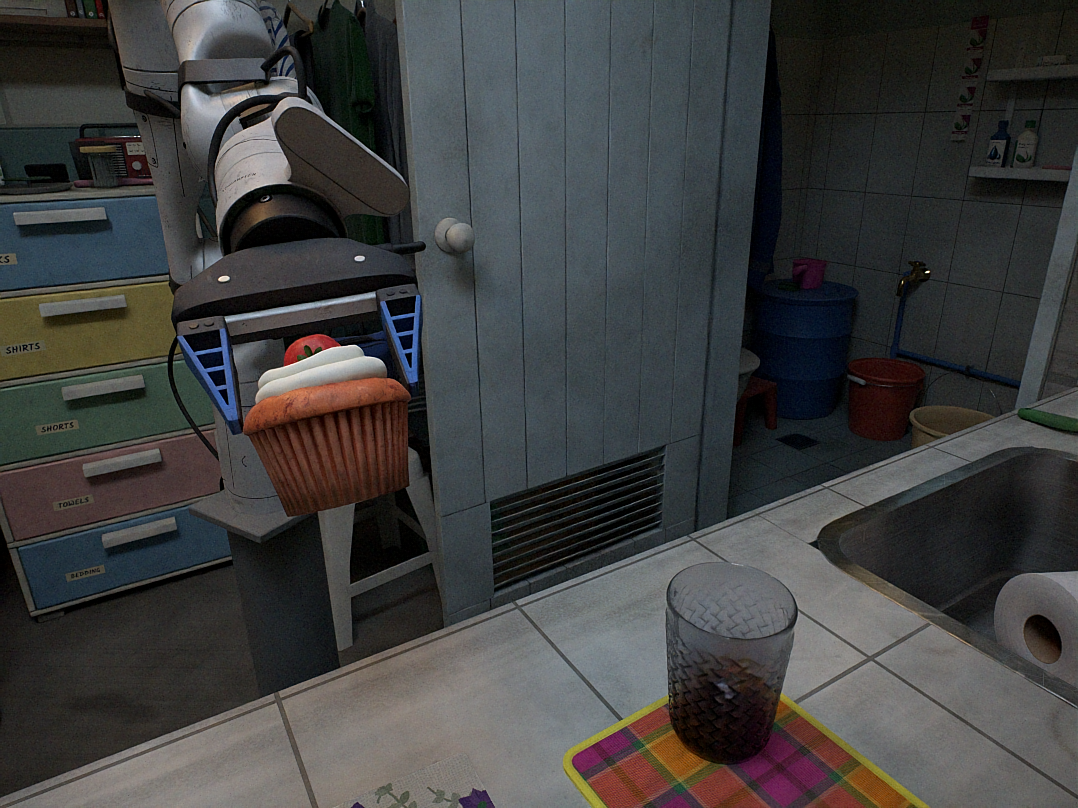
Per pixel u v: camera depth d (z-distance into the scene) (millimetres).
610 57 1400
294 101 395
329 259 392
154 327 1763
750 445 2796
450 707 510
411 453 1792
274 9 1678
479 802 437
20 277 1594
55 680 1651
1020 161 2337
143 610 1887
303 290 377
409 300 384
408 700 517
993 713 498
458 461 1479
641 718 494
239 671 1670
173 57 654
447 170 1281
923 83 2637
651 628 587
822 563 669
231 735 489
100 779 457
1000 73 2300
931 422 2468
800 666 544
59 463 1744
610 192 1492
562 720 498
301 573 918
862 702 509
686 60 1501
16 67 1815
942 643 565
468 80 1254
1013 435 933
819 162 3079
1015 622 727
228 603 1910
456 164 1287
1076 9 2198
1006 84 2403
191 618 1853
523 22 1279
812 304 2817
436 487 1481
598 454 1695
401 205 451
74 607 1903
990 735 480
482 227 1353
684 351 1754
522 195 1380
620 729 485
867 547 747
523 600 624
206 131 512
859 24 2804
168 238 746
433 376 1388
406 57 1186
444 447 1450
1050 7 2254
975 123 2511
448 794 443
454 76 1238
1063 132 2291
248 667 1682
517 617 602
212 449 953
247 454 850
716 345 1850
